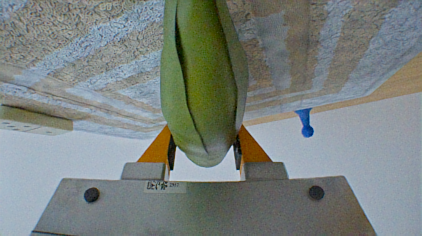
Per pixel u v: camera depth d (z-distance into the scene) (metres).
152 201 0.076
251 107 0.165
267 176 0.097
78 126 0.155
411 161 0.199
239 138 0.121
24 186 0.468
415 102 0.205
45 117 0.115
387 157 0.209
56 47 0.061
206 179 0.286
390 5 0.059
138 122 0.167
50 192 0.419
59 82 0.084
